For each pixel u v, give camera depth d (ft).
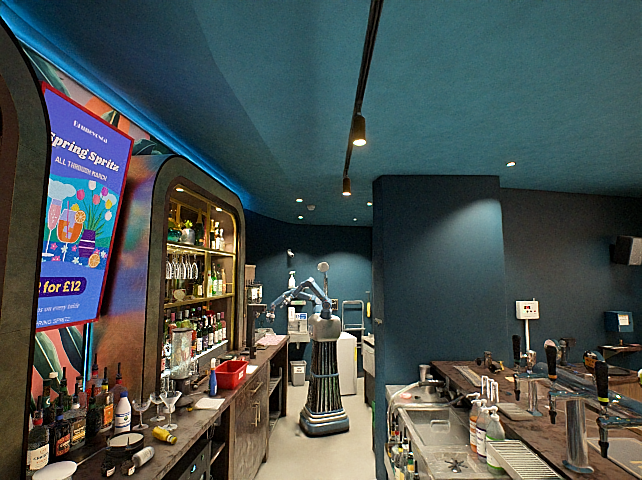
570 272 11.370
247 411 8.531
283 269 18.962
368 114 6.110
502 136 7.021
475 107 5.814
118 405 5.249
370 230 20.297
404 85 5.158
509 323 10.662
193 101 5.961
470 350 9.228
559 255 11.344
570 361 11.008
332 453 10.972
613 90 5.194
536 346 10.788
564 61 4.509
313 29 3.976
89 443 5.048
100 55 5.141
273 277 18.800
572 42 4.130
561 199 11.606
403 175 9.791
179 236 8.382
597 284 11.565
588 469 3.879
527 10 3.639
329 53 4.415
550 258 11.252
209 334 10.234
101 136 5.773
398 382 9.180
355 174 9.783
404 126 6.595
